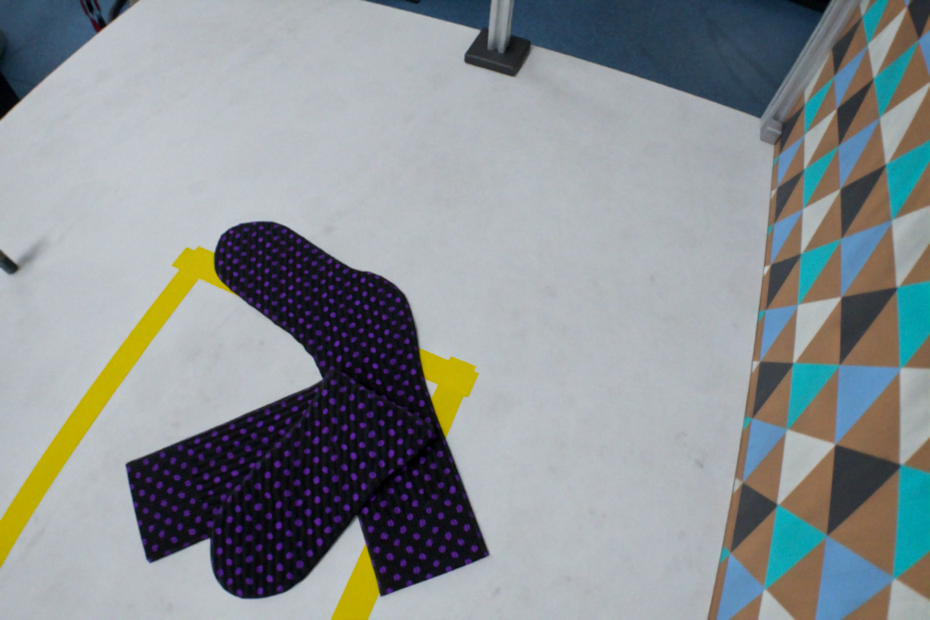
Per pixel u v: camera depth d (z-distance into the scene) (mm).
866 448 231
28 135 495
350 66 556
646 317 419
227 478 339
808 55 455
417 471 347
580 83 558
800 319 348
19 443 344
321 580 316
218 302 409
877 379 241
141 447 350
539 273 435
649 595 319
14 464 337
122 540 319
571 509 344
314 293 410
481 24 1811
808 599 228
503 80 554
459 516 334
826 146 395
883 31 340
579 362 397
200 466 341
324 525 328
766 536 288
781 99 502
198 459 343
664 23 1883
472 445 362
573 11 1884
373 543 324
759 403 365
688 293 432
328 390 357
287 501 331
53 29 1770
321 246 439
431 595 315
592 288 430
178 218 447
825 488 251
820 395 289
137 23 593
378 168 484
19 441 345
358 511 332
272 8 610
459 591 317
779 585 256
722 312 424
